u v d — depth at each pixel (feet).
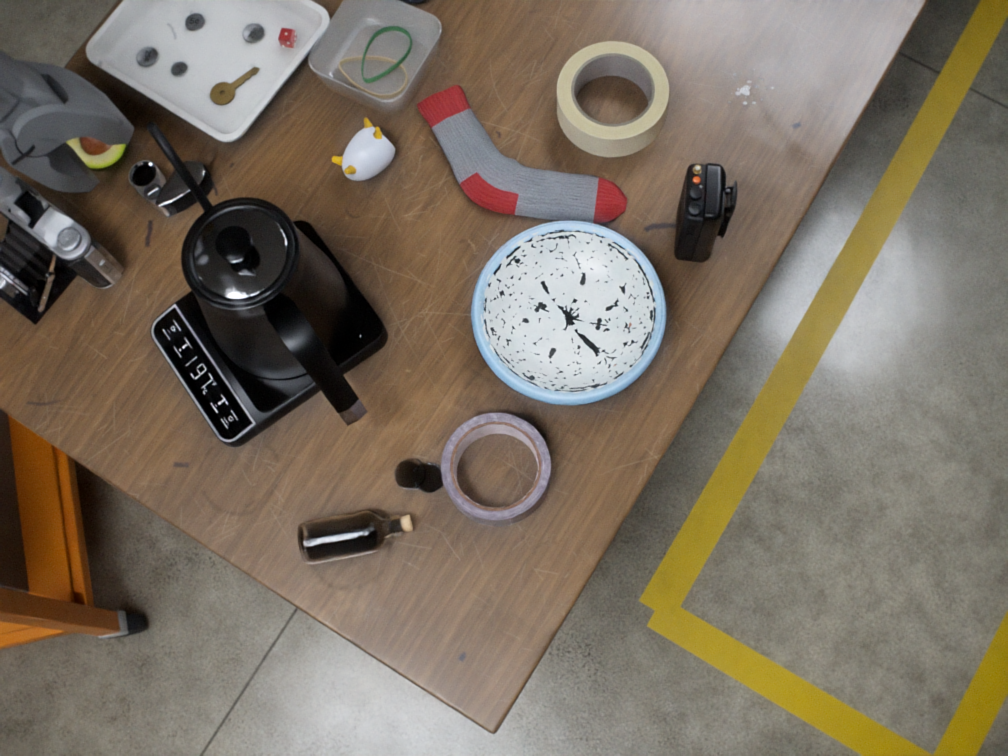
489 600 3.341
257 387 3.455
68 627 5.053
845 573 5.732
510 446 3.465
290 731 5.672
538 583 3.346
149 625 5.859
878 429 5.926
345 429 3.509
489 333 3.454
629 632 5.715
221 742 5.675
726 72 3.774
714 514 5.850
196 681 5.766
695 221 3.294
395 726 5.652
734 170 3.674
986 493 5.799
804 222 6.268
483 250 3.646
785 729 5.539
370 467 3.471
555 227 3.522
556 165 3.714
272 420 3.493
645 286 3.476
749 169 3.672
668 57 3.801
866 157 6.355
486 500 3.423
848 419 5.950
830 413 5.964
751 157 3.683
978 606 5.645
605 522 3.385
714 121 3.726
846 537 5.781
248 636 5.816
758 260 3.584
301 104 3.831
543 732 5.604
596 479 3.422
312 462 3.486
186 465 3.506
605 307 3.530
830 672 5.602
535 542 3.380
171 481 3.494
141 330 3.638
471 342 3.563
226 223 3.062
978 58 6.485
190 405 3.559
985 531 5.746
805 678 5.601
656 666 5.661
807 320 6.107
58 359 3.627
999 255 6.151
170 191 3.668
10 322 3.673
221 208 3.071
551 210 3.641
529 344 3.504
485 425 3.365
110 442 3.540
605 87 3.783
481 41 3.858
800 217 3.618
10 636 5.209
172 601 5.887
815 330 6.090
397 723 5.655
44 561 5.251
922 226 6.223
